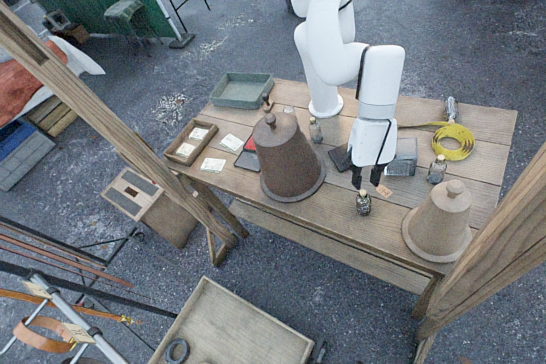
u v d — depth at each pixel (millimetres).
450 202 545
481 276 421
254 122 1107
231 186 959
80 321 683
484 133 818
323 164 891
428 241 638
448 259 651
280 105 1121
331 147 938
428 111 914
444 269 655
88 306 1725
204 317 1388
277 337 1254
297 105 1095
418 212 641
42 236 1406
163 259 1652
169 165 1100
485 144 799
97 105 821
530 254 319
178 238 1749
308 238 1343
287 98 1133
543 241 291
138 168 1067
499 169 749
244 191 933
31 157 2754
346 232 765
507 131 803
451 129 840
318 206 830
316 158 858
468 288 479
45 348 728
